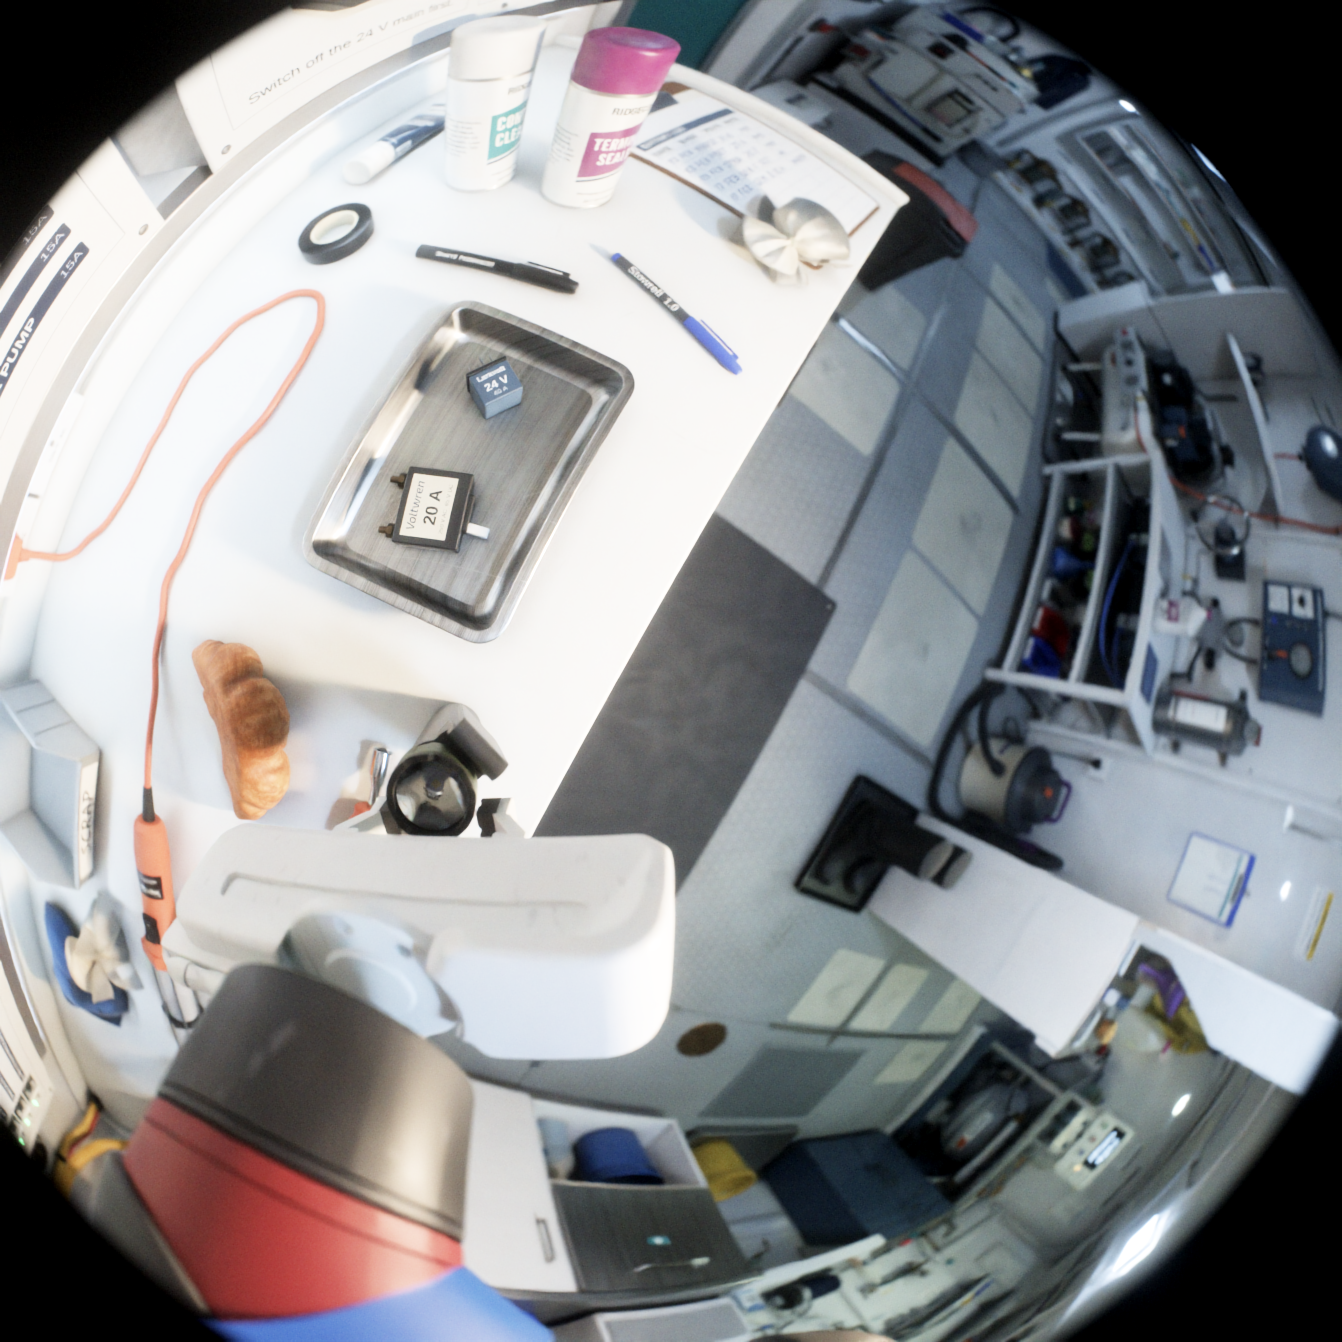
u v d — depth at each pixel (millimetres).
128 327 153
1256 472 687
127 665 254
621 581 356
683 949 1414
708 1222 910
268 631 293
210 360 234
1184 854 854
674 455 352
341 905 124
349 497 288
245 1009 72
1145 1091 1103
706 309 340
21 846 163
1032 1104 1847
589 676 360
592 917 147
